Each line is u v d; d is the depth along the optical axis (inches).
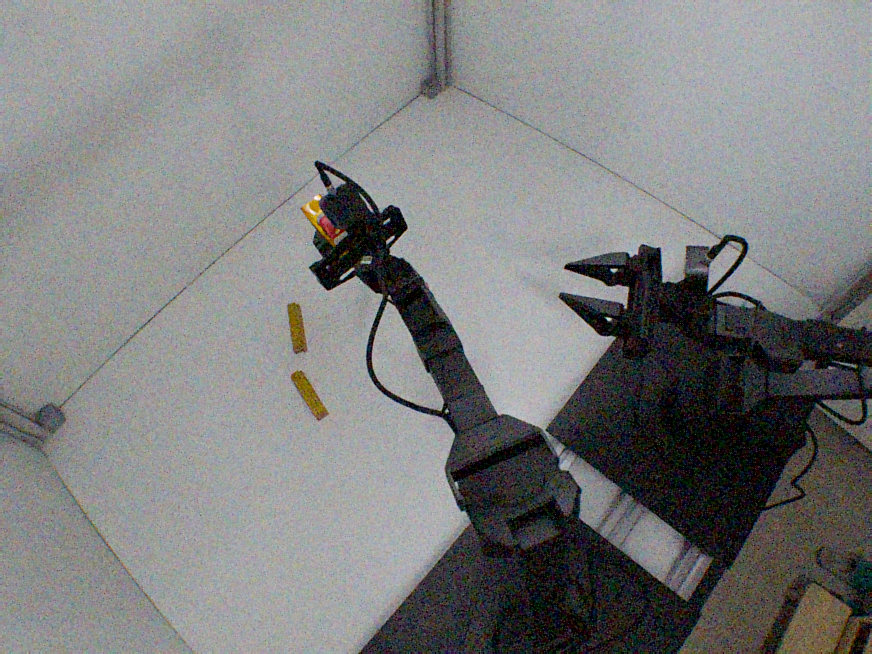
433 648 28.94
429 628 29.45
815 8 24.53
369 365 23.51
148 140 31.63
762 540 57.95
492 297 41.08
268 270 42.95
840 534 57.34
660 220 43.92
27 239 28.50
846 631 46.93
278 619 31.45
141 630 27.62
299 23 35.08
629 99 39.31
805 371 27.06
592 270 25.85
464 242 43.44
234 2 30.04
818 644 47.10
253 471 35.73
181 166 35.05
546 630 21.58
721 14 29.04
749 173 36.36
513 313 40.40
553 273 41.86
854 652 50.93
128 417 37.71
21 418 33.75
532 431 19.52
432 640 29.14
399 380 38.34
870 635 42.34
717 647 53.04
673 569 31.36
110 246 34.10
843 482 60.18
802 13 25.30
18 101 23.33
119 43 25.98
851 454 61.71
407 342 39.64
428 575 30.80
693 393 31.79
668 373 35.49
